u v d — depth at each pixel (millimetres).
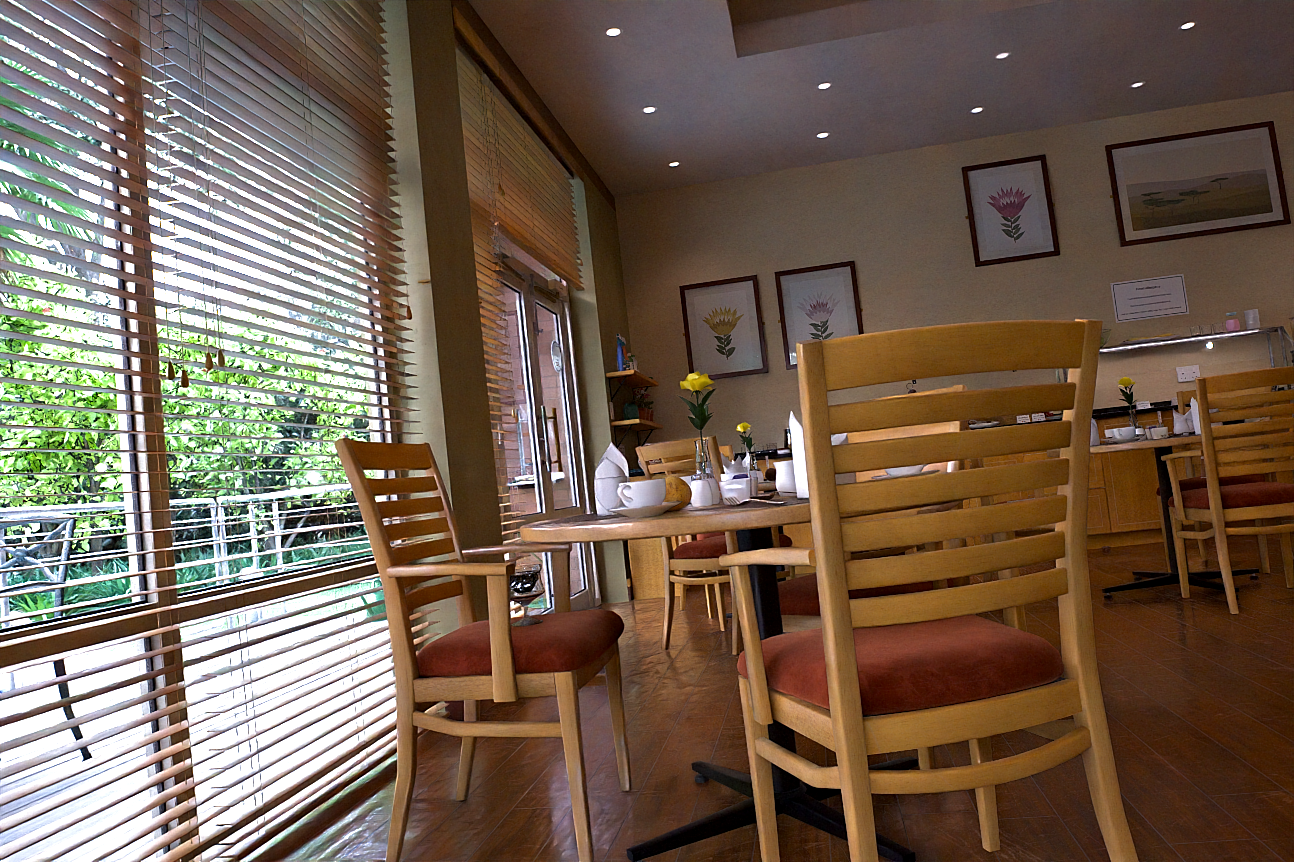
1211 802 1788
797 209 7022
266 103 2566
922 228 6842
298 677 2367
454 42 3902
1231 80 6094
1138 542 5916
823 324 6938
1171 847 1619
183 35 2229
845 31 4941
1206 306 6449
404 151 3382
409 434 3269
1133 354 6528
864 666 1341
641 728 2861
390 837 1927
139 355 1929
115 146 1951
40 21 1721
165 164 2079
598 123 5760
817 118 6071
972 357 1235
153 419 2077
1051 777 2039
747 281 7059
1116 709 2478
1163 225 6516
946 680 1304
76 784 2852
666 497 1838
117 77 1982
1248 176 6421
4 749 1467
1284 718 2222
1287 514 3506
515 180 4843
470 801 2332
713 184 7151
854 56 5180
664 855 1863
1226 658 2855
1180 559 3924
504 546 2372
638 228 7248
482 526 3559
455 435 3398
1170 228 6507
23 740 1518
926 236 6835
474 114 4303
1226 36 5370
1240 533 3529
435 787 2478
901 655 1364
